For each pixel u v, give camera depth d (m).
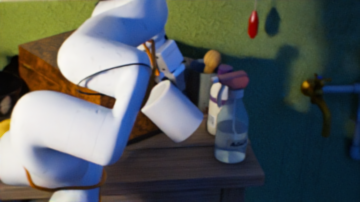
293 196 2.740
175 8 2.383
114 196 2.004
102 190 1.959
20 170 1.538
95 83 1.414
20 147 1.382
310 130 2.636
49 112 1.358
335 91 2.551
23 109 1.364
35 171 1.418
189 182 1.986
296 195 2.741
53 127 1.357
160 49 1.770
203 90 2.213
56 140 1.365
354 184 2.756
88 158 1.377
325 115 2.429
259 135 2.616
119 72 1.398
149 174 1.988
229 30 2.439
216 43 2.451
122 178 1.969
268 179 2.695
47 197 1.945
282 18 2.448
